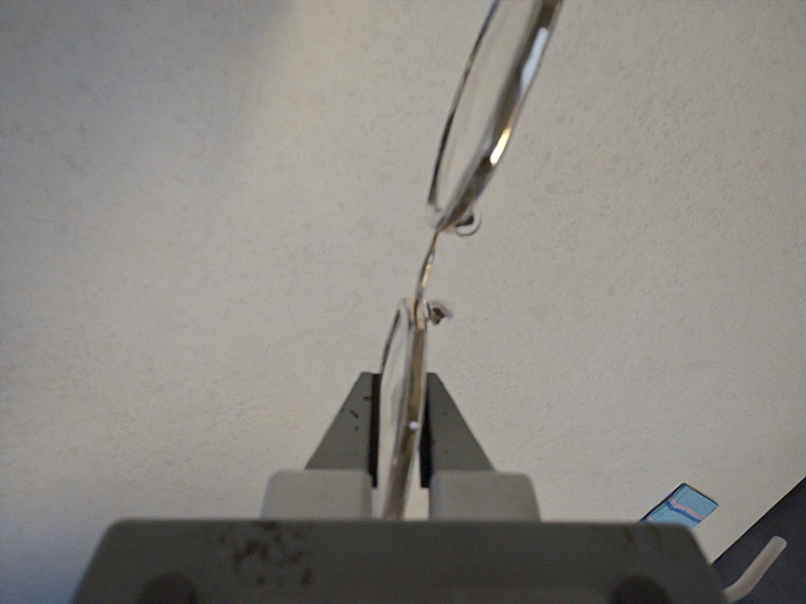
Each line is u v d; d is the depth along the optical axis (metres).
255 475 0.376
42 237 0.250
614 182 0.341
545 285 0.369
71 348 0.283
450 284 0.342
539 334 0.394
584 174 0.330
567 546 0.067
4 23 0.206
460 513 0.084
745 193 0.385
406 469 0.101
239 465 0.366
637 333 0.430
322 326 0.327
